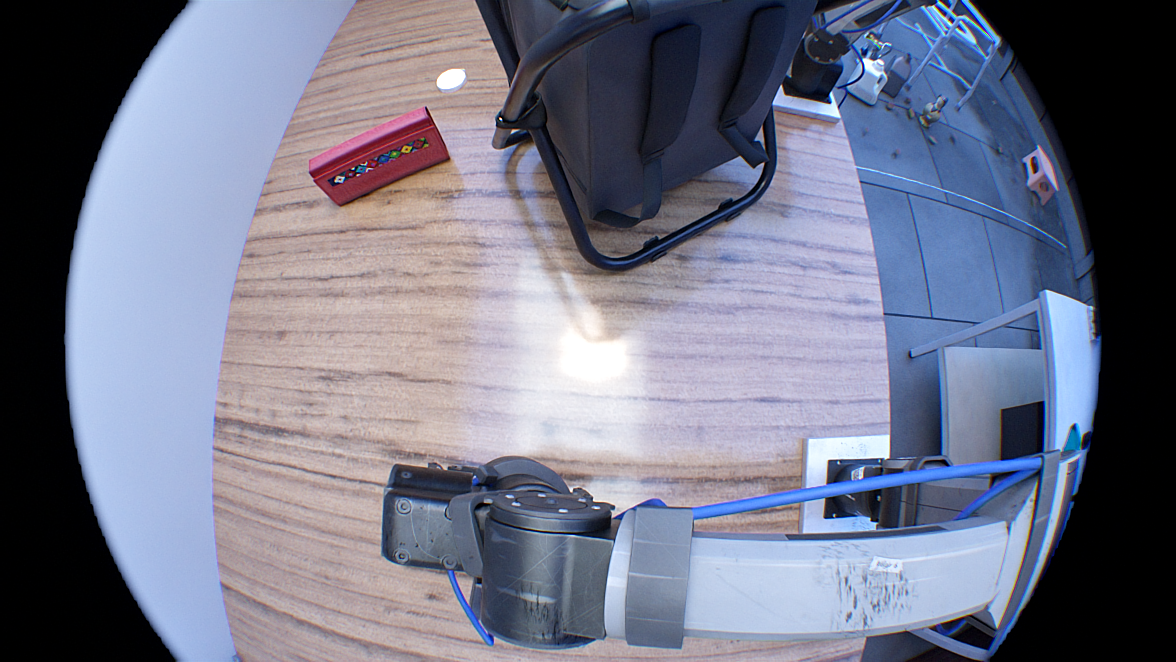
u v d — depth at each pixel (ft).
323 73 2.290
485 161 2.037
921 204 5.125
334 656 1.517
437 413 1.777
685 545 0.462
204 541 1.553
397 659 1.526
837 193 1.955
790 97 2.038
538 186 1.993
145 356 1.285
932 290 4.828
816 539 0.456
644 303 1.853
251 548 1.639
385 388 1.806
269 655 1.491
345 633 1.551
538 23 0.951
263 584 1.596
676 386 1.773
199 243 1.631
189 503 1.501
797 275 1.862
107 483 0.869
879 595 0.383
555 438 1.743
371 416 1.780
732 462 1.697
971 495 0.746
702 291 1.857
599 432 1.743
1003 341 4.615
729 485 1.676
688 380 1.777
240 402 1.809
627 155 1.372
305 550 1.645
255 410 1.798
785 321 1.817
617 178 1.473
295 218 2.024
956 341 3.690
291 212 2.035
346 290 1.914
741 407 1.744
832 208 1.936
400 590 1.608
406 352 1.838
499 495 0.614
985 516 0.404
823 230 1.909
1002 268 4.874
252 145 1.910
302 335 1.874
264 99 1.898
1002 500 0.390
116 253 1.021
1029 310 2.476
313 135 2.154
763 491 1.664
